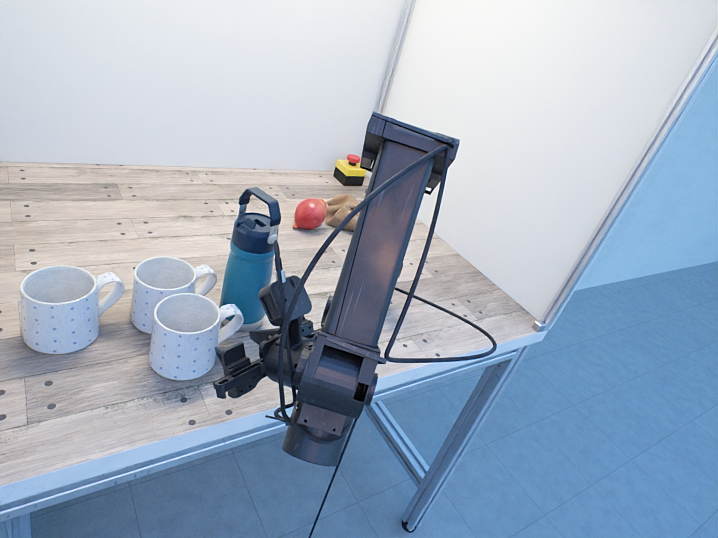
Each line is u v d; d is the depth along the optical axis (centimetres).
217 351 59.8
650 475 191.7
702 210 351.5
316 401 42.2
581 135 92.5
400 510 149.3
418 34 126.2
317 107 131.1
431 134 42.4
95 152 108.2
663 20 79.1
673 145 267.1
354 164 139.1
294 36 116.4
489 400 112.0
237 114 120.4
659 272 383.5
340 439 47.2
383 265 42.5
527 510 162.0
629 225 299.7
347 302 42.3
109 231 89.4
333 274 97.9
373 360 41.6
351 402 41.6
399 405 186.5
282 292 50.9
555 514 163.8
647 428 216.0
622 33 84.5
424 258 41.0
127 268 81.9
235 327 69.8
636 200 283.8
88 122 103.9
